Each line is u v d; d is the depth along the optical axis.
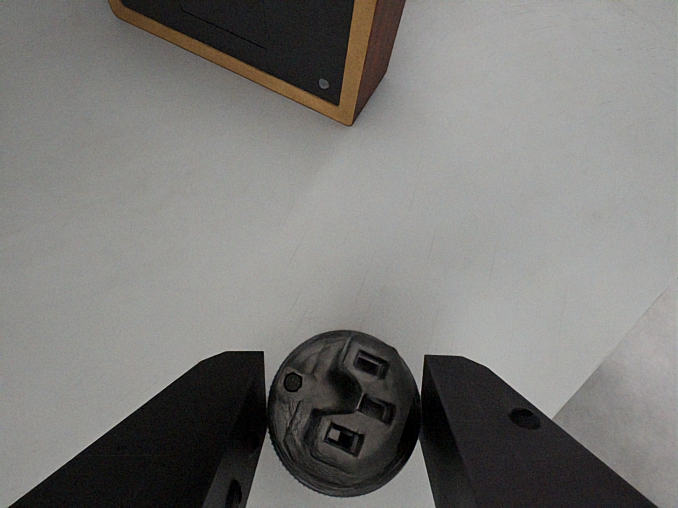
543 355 0.165
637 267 0.188
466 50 0.236
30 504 0.058
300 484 0.135
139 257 0.160
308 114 0.201
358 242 0.175
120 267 0.157
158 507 0.057
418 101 0.214
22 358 0.140
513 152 0.208
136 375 0.142
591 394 0.926
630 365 0.968
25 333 0.143
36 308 0.147
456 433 0.073
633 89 0.241
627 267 0.188
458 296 0.171
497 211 0.191
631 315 0.177
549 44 0.249
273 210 0.176
